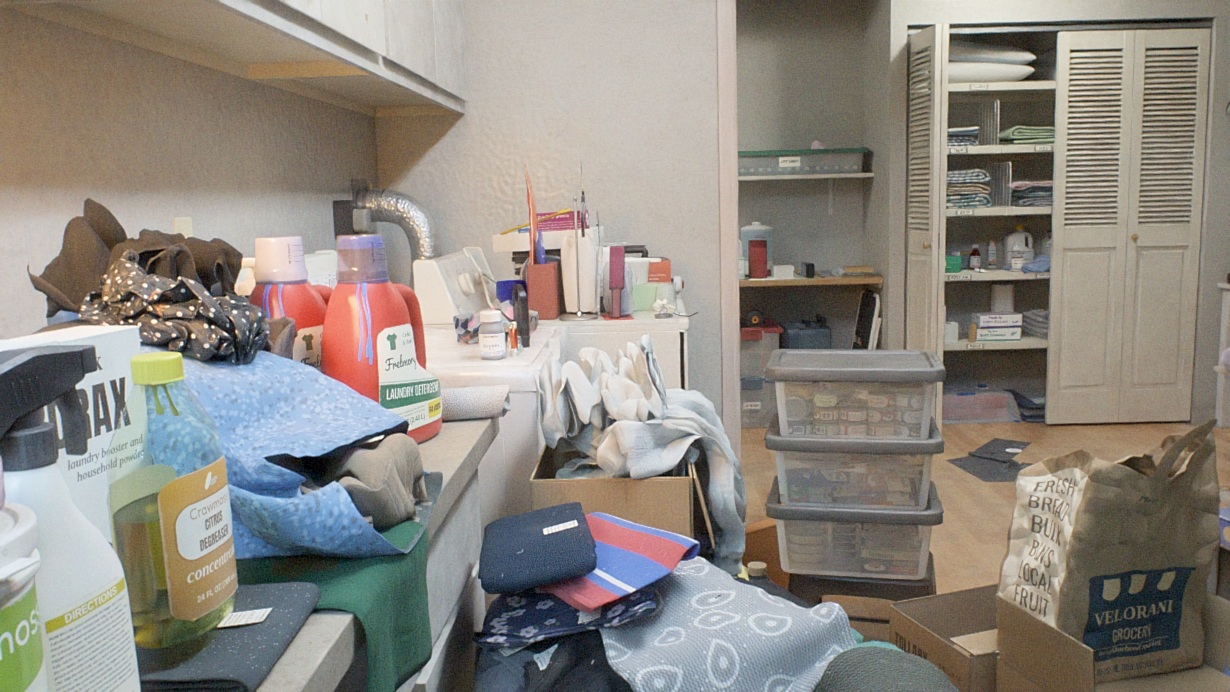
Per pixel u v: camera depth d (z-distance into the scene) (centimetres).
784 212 558.0
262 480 87.8
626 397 172.0
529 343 218.8
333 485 88.9
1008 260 542.3
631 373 182.0
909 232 496.7
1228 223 491.6
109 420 82.0
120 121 170.2
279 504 85.5
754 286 564.6
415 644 97.0
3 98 138.8
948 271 523.5
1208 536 170.4
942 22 481.0
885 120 498.2
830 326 566.9
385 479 97.1
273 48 203.6
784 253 561.4
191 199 196.5
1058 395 510.1
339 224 285.8
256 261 150.1
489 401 151.3
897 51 483.7
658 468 164.2
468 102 330.3
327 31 188.0
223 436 94.6
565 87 328.7
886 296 505.8
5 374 52.4
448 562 132.6
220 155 210.5
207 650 72.2
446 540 131.7
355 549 89.4
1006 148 507.6
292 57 216.6
